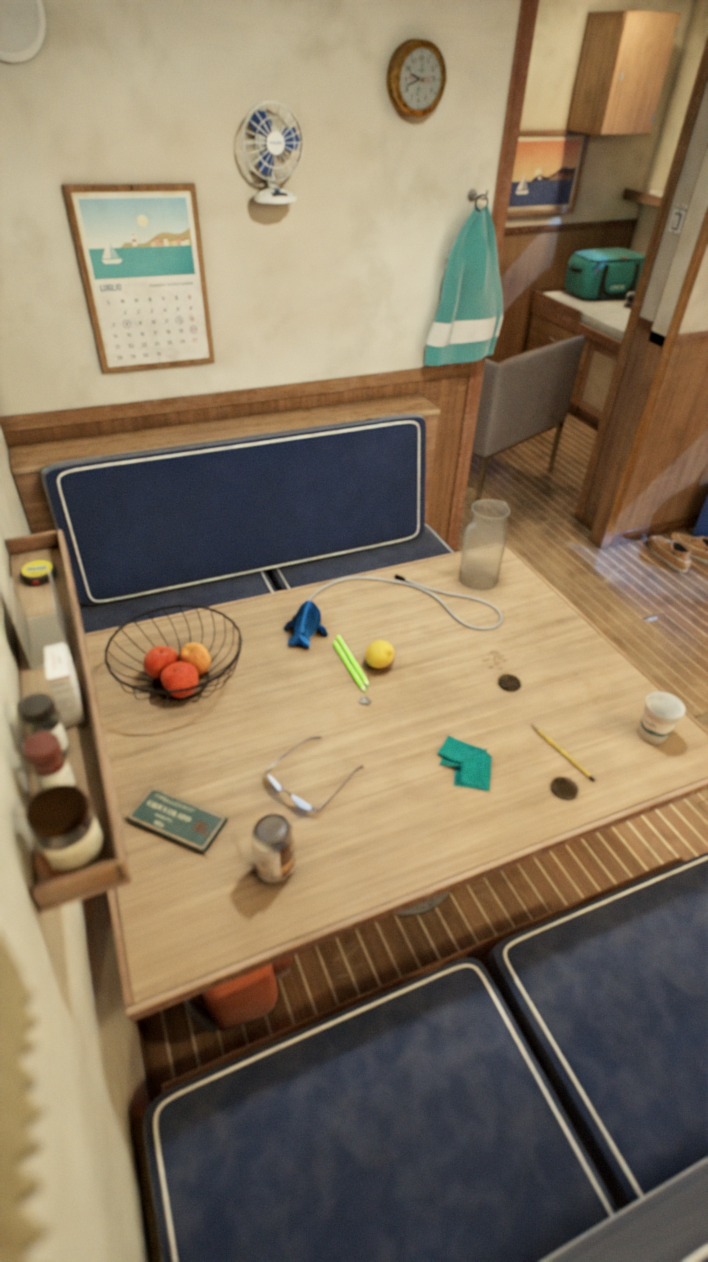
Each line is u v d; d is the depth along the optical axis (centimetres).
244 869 114.5
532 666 155.2
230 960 103.2
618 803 127.3
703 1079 116.1
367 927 182.0
